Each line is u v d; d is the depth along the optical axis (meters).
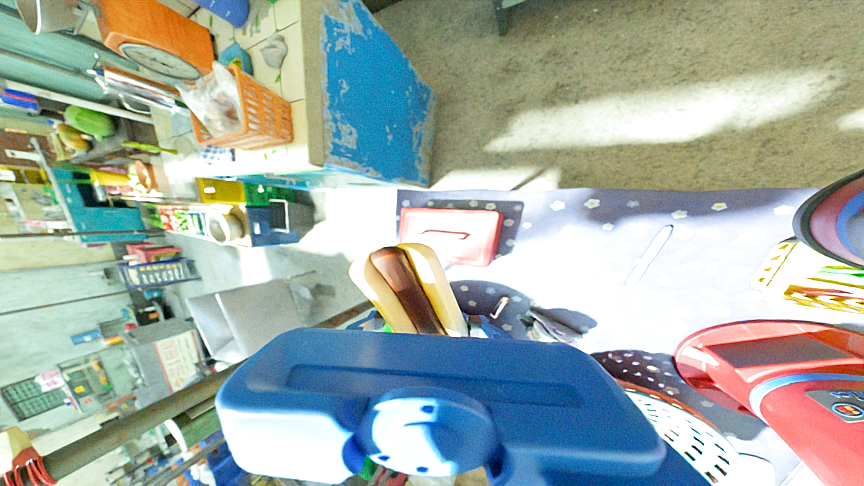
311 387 0.104
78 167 1.617
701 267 0.321
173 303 4.618
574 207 0.375
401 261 0.132
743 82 0.693
